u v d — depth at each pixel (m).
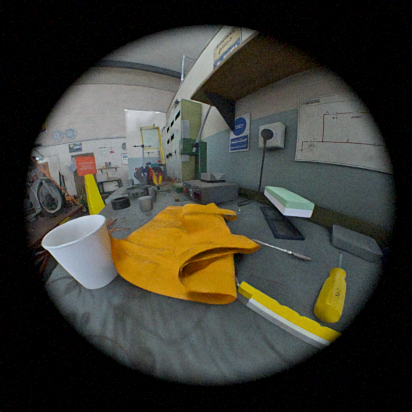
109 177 2.894
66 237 0.088
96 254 0.087
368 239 0.132
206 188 0.353
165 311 0.084
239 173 0.523
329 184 0.227
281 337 0.056
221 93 0.361
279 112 0.288
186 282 0.093
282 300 0.091
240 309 0.088
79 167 0.919
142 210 0.328
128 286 0.103
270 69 0.196
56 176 1.866
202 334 0.066
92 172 1.092
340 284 0.071
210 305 0.094
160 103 2.917
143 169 0.632
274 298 0.095
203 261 0.127
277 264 0.143
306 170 0.276
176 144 0.786
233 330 0.069
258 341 0.057
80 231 0.108
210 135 0.660
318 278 0.106
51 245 0.063
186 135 0.551
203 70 0.540
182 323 0.074
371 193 0.139
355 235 0.157
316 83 0.160
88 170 1.036
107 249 0.104
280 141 0.291
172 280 0.117
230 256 0.135
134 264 0.130
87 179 1.019
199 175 0.659
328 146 0.203
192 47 1.254
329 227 0.231
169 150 1.007
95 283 0.085
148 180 0.882
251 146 0.429
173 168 0.965
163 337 0.060
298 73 0.182
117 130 2.566
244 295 0.102
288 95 0.241
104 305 0.073
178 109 0.646
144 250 0.165
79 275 0.072
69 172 2.098
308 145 0.247
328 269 0.115
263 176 0.415
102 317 0.061
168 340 0.058
